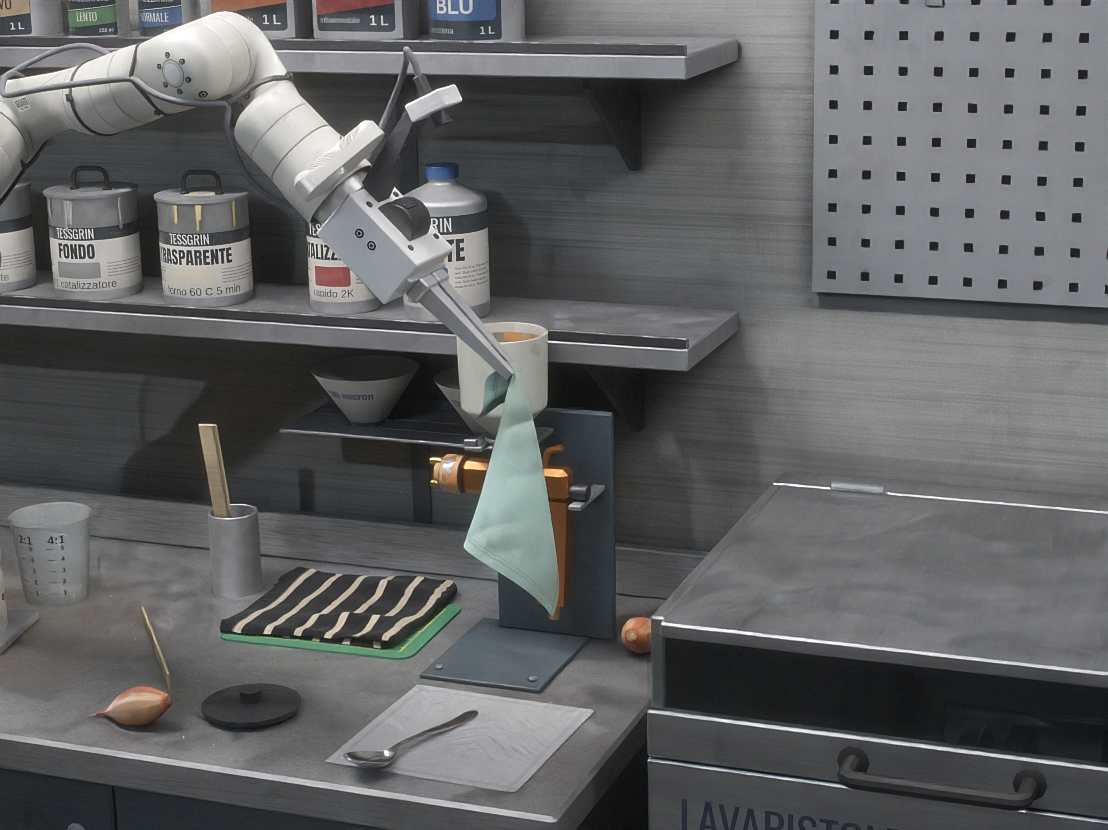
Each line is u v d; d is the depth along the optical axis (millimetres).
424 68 2247
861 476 2402
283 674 2290
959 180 2258
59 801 2176
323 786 2022
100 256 2517
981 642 1882
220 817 2106
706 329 2311
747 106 2337
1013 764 1859
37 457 2810
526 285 2489
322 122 1821
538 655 2311
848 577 2054
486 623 2410
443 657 2312
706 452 2462
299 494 2677
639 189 2408
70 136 2662
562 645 2339
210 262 2462
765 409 2422
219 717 2150
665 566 2477
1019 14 2191
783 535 2182
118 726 2163
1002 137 2230
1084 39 2189
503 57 2211
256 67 1845
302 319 2379
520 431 1806
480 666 2284
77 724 2171
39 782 2179
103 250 2517
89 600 2529
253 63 1843
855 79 2270
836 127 2291
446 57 2234
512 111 2439
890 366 2356
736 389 2429
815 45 2276
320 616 2413
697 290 2414
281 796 2042
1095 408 2285
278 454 2673
